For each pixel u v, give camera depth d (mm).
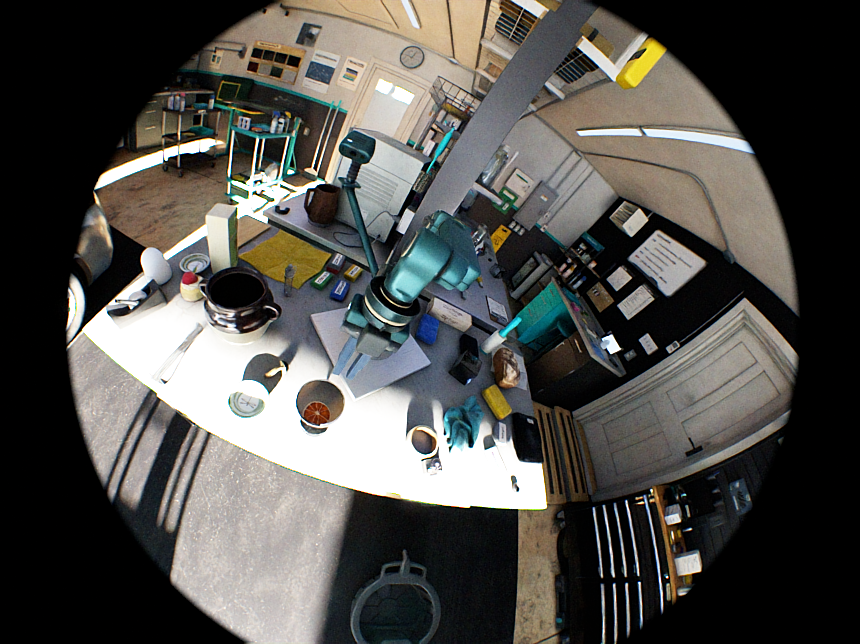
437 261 215
